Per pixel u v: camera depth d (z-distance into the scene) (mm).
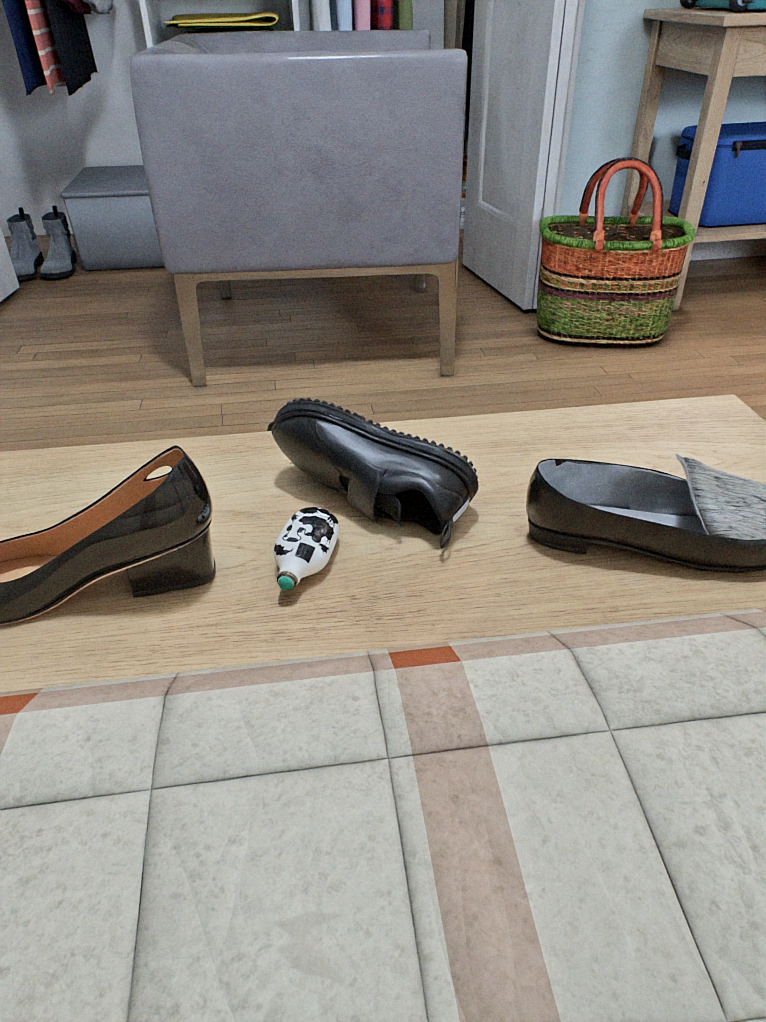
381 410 1806
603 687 318
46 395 1893
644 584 584
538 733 300
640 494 641
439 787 282
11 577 593
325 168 1627
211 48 2011
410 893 255
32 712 315
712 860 264
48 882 257
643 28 2270
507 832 270
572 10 1862
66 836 269
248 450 760
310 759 291
